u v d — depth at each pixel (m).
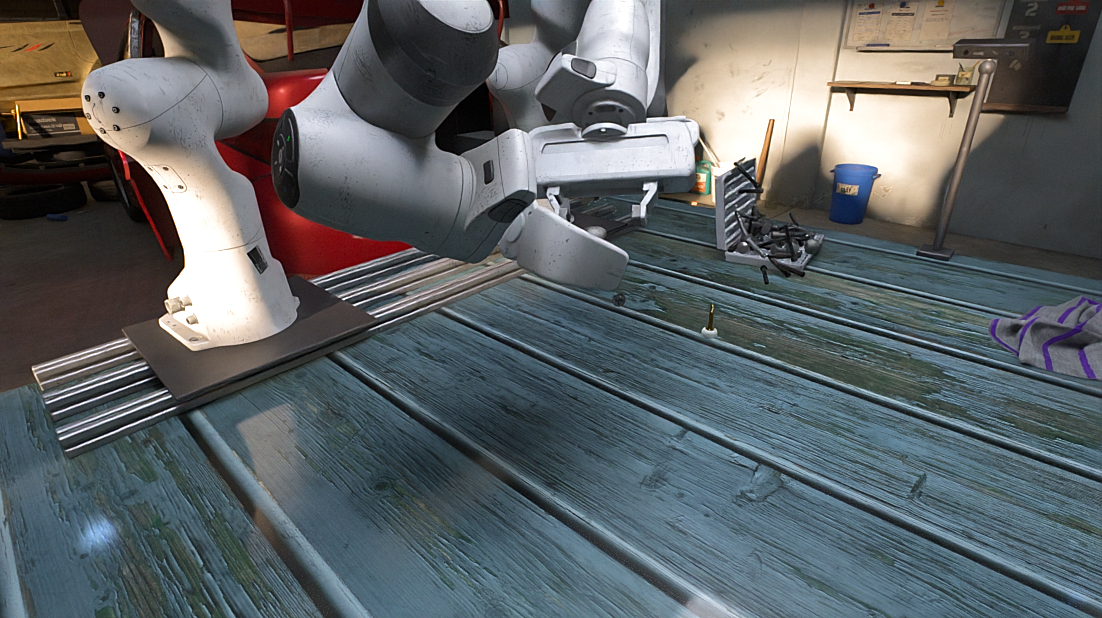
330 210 0.407
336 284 1.076
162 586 0.485
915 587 0.464
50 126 4.574
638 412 0.700
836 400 0.710
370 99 0.423
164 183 0.716
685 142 0.593
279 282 0.863
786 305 0.967
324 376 0.798
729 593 0.466
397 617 0.455
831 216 3.774
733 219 1.201
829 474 0.590
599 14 0.663
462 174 0.452
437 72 0.387
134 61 0.641
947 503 0.547
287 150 0.388
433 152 0.457
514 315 0.961
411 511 0.560
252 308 0.814
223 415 0.717
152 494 0.589
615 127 0.612
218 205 0.747
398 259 1.157
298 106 0.404
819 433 0.652
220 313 0.798
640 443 0.646
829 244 1.245
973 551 0.494
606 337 0.880
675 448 0.636
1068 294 0.975
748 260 1.138
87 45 6.325
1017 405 0.687
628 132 0.617
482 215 0.446
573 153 0.626
